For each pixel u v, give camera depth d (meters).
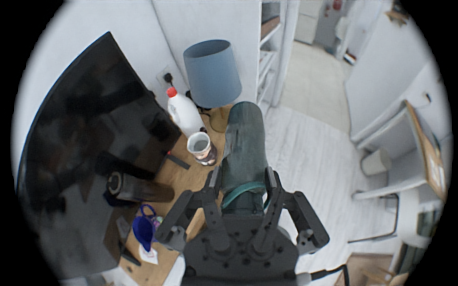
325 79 1.376
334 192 0.798
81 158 0.147
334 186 0.818
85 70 0.103
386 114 0.498
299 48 1.823
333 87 1.300
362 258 0.447
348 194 0.764
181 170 0.472
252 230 0.080
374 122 0.632
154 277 0.275
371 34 0.495
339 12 1.096
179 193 0.434
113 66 0.155
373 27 0.407
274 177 0.130
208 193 0.114
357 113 0.941
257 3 0.179
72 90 0.094
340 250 0.568
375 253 0.410
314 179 0.870
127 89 0.213
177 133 0.457
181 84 0.600
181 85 0.604
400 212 0.247
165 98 0.545
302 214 0.086
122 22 0.181
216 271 0.053
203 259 0.060
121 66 0.172
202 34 0.317
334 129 1.036
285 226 0.753
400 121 0.421
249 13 0.212
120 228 0.278
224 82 0.296
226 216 0.093
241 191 0.136
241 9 0.207
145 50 0.327
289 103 1.208
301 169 0.918
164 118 0.367
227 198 0.141
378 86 0.581
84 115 0.136
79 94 0.111
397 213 0.272
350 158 0.892
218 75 0.273
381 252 0.380
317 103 1.189
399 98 0.331
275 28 0.417
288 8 0.391
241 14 0.221
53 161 0.080
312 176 0.883
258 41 0.282
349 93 1.163
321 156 0.941
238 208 0.134
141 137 0.307
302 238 0.072
